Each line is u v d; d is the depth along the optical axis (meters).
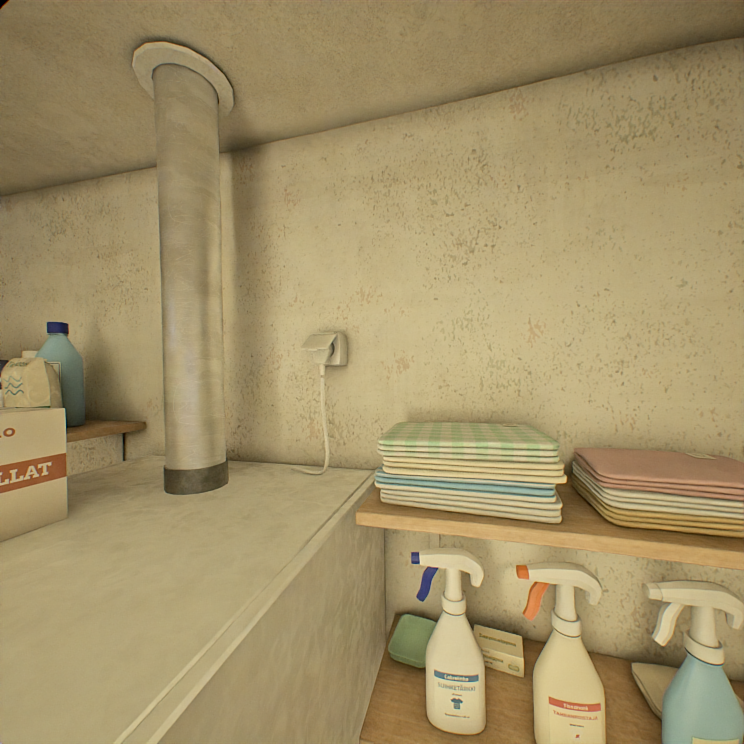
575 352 0.598
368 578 0.575
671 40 0.537
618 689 0.534
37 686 0.220
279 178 0.740
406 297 0.674
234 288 0.777
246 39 0.520
